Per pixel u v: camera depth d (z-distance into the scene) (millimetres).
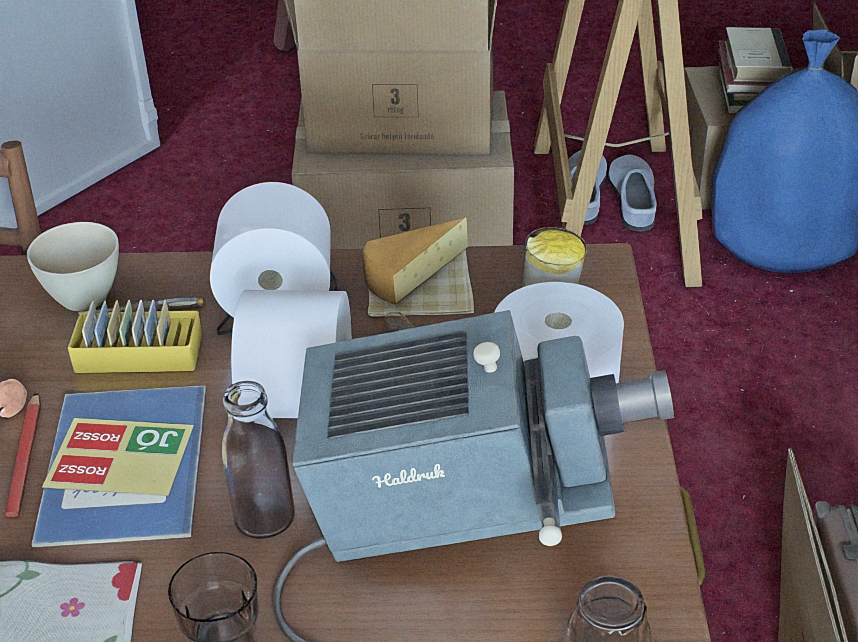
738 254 2728
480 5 2361
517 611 1101
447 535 1111
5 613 1090
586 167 2507
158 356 1343
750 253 2702
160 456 1251
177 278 1485
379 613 1103
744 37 2846
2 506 1212
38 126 2885
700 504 2214
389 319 1416
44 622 1095
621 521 1177
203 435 1280
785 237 2631
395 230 2621
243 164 3115
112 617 1099
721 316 2613
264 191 1390
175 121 3286
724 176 2648
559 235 1368
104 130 3046
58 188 3001
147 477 1229
